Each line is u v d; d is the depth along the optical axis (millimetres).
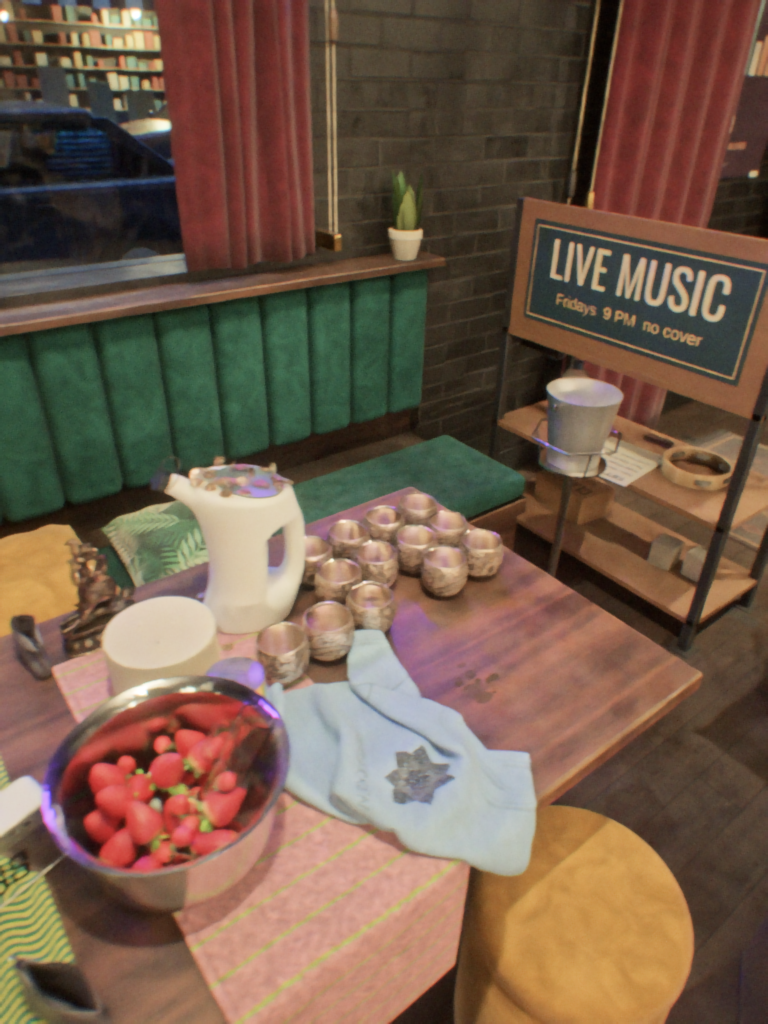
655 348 1940
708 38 2472
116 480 1905
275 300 1962
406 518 1308
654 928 1026
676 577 2313
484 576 1221
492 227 2479
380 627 1071
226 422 2046
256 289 1857
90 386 1750
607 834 1154
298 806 841
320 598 1132
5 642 1076
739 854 1610
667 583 2284
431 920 796
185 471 2030
